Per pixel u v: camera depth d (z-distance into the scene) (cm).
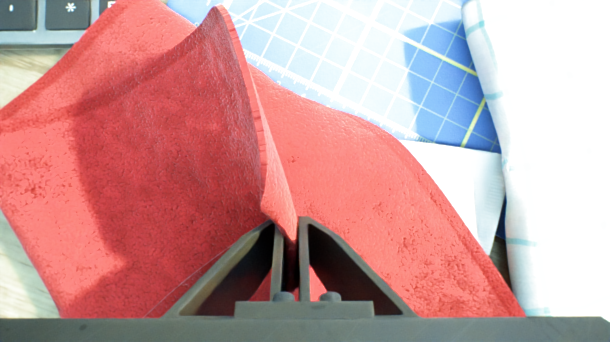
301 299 10.9
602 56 17.0
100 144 18.5
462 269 17.4
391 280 18.0
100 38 17.9
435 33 19.1
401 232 17.4
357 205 17.1
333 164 16.8
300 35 19.0
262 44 19.0
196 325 7.9
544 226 16.5
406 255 17.7
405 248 17.6
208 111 16.7
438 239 17.5
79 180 18.2
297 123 16.7
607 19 17.1
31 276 18.7
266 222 14.4
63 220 17.8
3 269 18.7
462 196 17.6
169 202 18.0
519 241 16.9
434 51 19.1
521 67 16.6
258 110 12.7
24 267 18.7
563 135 16.6
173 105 17.2
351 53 19.0
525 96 16.5
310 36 19.0
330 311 8.5
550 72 16.8
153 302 17.8
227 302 13.8
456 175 17.5
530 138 16.3
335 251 13.7
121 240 18.0
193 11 19.0
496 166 17.7
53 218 17.8
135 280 17.8
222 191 17.2
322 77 18.9
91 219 18.0
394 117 18.9
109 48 18.0
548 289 16.6
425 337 7.8
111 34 17.8
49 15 18.2
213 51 15.7
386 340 7.8
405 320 8.0
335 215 17.3
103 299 17.6
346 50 19.0
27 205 17.7
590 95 16.9
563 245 16.5
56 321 8.0
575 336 7.8
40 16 18.3
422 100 18.9
